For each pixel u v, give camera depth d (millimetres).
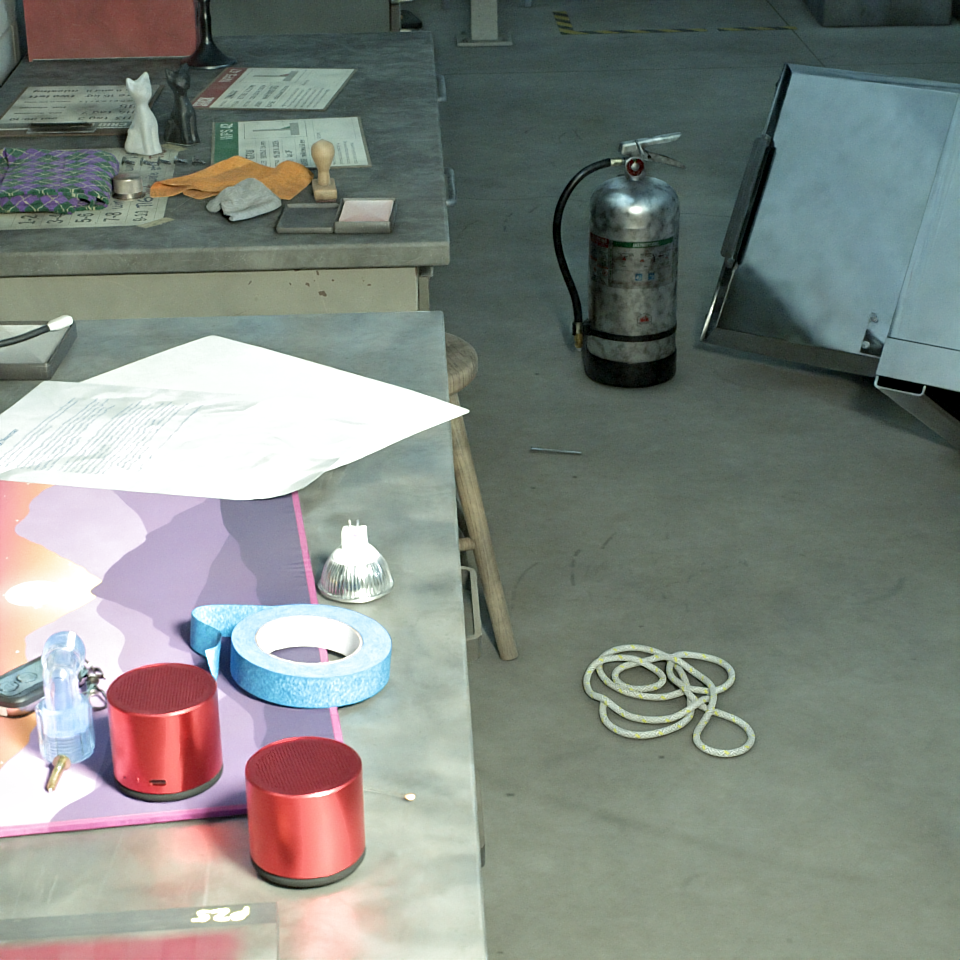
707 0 8003
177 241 2612
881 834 2740
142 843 1122
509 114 6381
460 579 1411
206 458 1591
